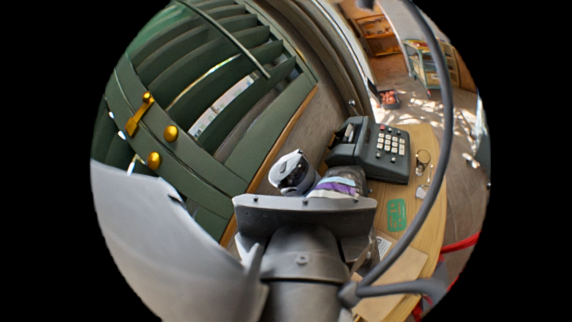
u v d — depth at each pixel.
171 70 0.120
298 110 0.406
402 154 0.252
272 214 0.090
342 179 0.219
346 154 0.329
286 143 0.413
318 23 0.340
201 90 0.188
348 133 0.358
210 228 0.216
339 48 0.431
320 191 0.185
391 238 0.211
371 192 0.326
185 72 0.157
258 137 0.302
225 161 0.249
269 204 0.085
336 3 1.485
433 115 0.760
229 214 0.250
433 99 0.794
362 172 0.259
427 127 0.273
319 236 0.073
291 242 0.067
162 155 0.149
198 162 0.205
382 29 1.658
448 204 0.372
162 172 0.149
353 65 0.485
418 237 0.162
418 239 0.159
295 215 0.088
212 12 0.113
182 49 0.129
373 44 2.471
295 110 0.391
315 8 0.260
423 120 0.866
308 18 0.299
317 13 0.285
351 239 0.083
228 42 0.200
